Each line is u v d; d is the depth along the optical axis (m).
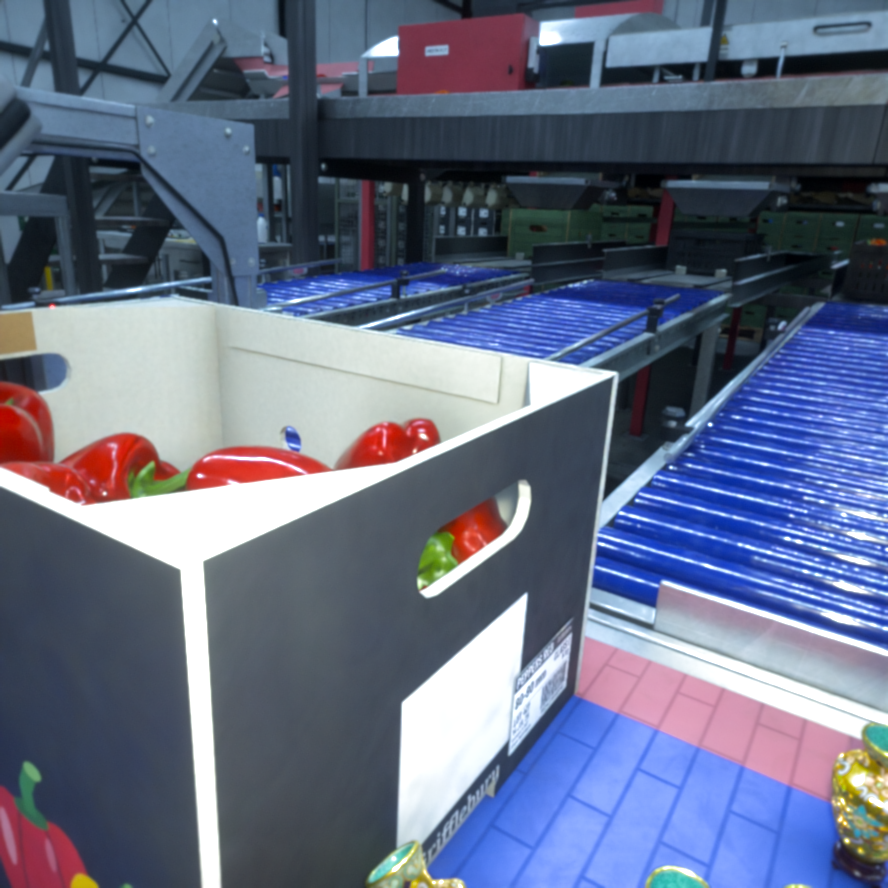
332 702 0.244
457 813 0.357
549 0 3.453
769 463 0.906
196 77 5.141
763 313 7.161
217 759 0.203
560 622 0.426
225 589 0.191
